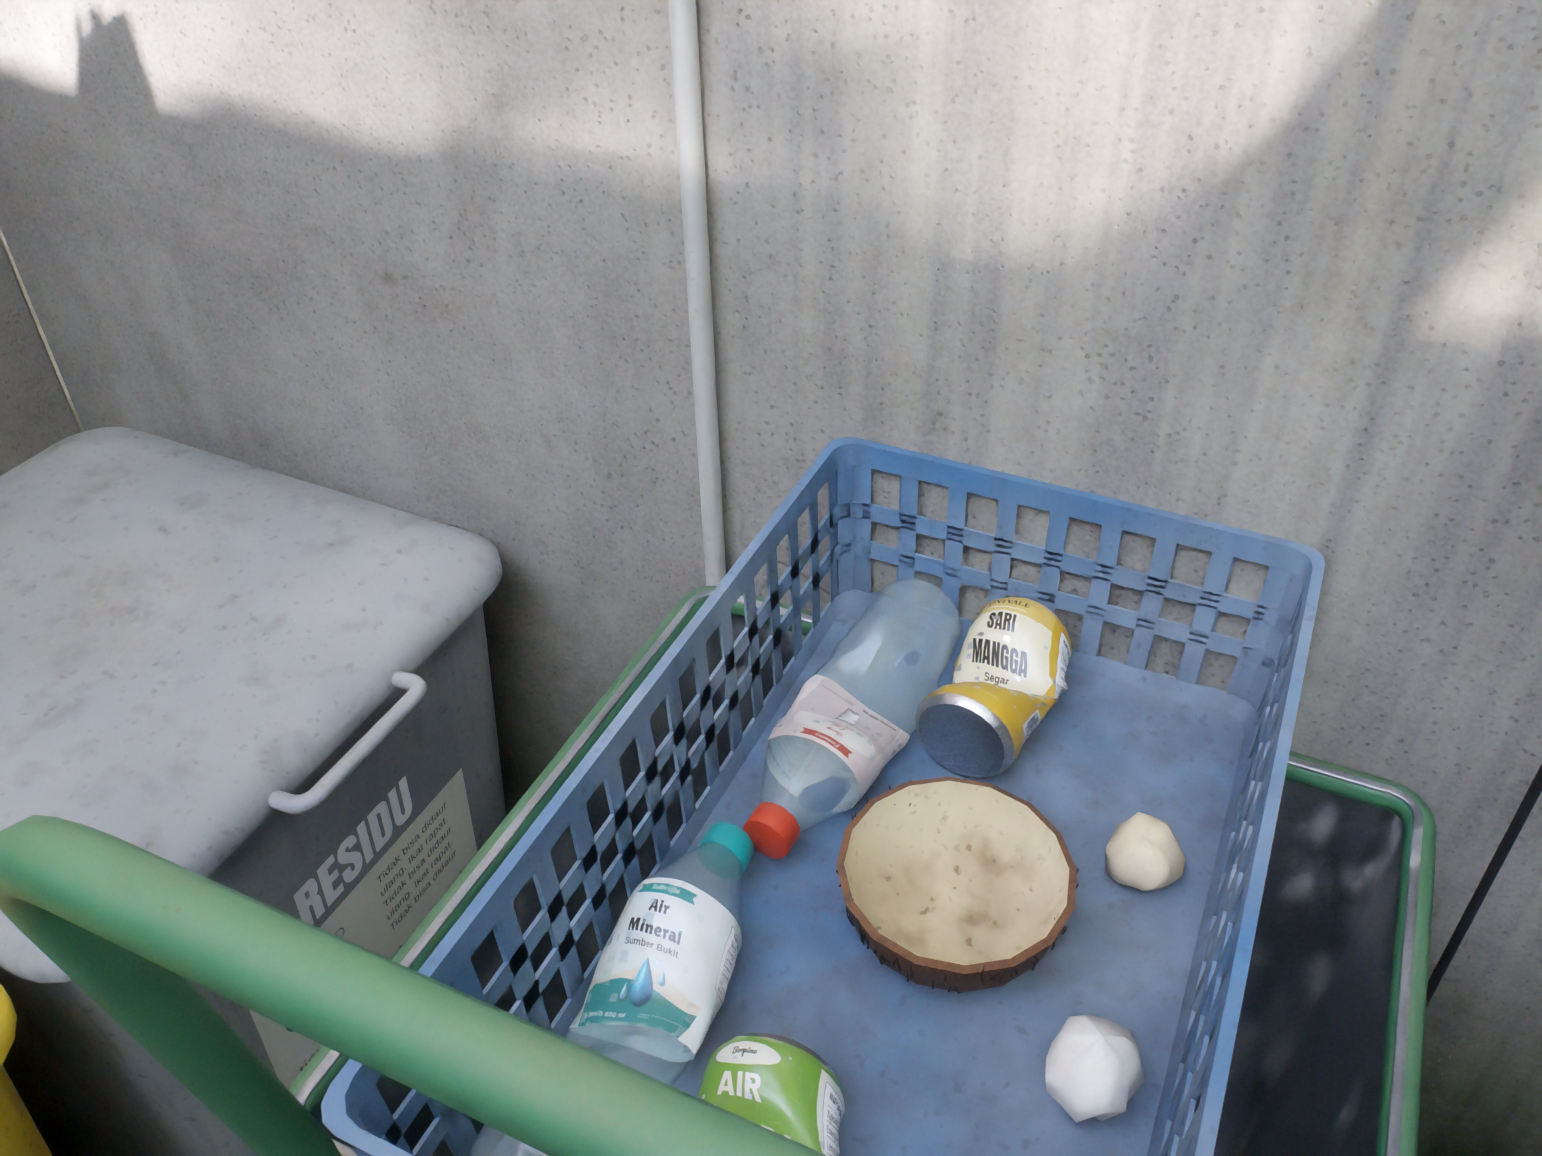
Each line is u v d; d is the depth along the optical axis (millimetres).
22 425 1156
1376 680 757
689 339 834
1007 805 683
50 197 1035
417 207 871
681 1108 285
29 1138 727
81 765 773
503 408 947
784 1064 548
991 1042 621
